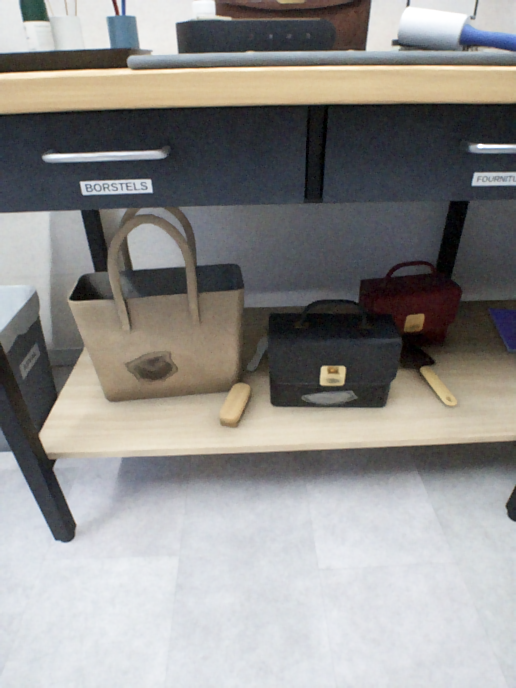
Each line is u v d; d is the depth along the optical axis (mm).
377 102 472
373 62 461
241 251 1347
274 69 451
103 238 1258
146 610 851
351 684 741
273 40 516
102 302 840
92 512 1041
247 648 792
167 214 1275
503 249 1375
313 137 535
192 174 548
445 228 1283
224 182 555
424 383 1038
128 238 1310
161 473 1138
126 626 826
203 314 885
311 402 963
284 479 1117
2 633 814
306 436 899
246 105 471
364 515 1024
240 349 960
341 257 1371
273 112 512
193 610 850
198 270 973
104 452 876
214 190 560
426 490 1079
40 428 1256
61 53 694
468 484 1091
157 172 545
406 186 566
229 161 541
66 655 783
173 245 1328
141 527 1006
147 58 451
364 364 889
